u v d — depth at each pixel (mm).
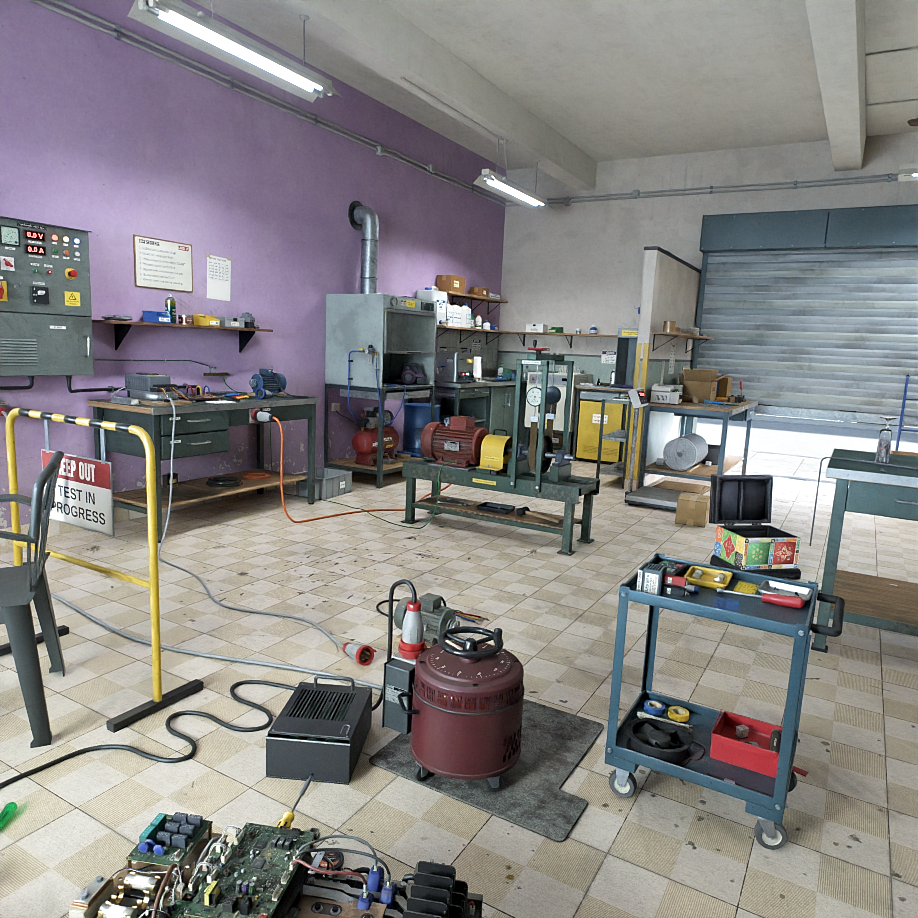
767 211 7073
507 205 8462
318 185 5696
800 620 1738
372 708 2284
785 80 5349
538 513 4623
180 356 4754
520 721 1962
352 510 5081
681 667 2767
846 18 3730
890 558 4461
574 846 1741
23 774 1905
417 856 1683
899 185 6492
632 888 1613
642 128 6642
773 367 7132
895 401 6633
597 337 8126
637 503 5636
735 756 1878
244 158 5016
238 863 1243
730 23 4477
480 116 5589
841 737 2303
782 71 5184
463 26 4688
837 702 2539
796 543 3925
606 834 1789
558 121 6549
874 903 1601
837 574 3422
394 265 6717
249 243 5151
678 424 7406
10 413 2503
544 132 6616
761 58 4977
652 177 7597
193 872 1278
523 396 8143
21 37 3667
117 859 1630
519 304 8572
